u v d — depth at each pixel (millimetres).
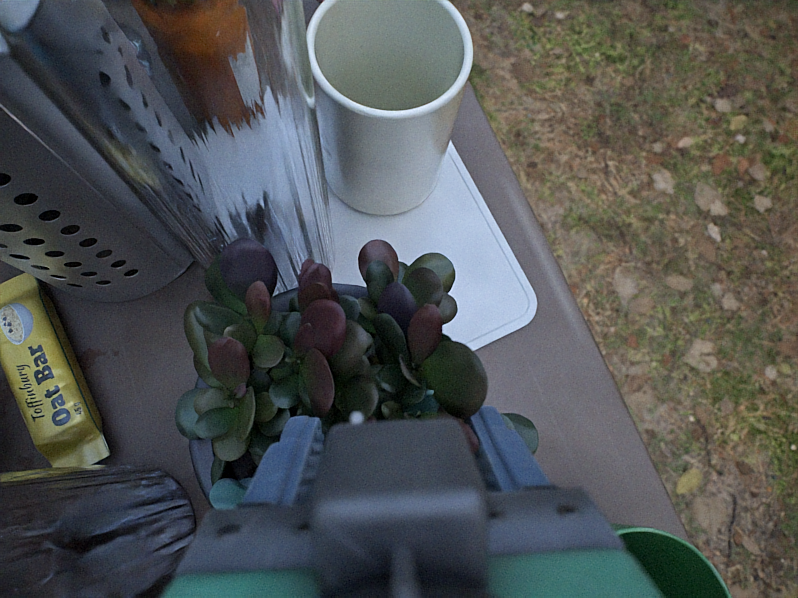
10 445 296
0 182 307
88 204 224
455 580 73
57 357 292
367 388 178
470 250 342
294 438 151
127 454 299
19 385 285
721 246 1314
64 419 282
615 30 1468
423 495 72
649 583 77
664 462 1169
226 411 204
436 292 195
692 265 1297
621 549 86
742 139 1400
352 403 184
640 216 1324
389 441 88
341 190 324
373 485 74
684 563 223
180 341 317
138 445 301
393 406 183
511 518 95
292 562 86
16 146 180
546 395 323
